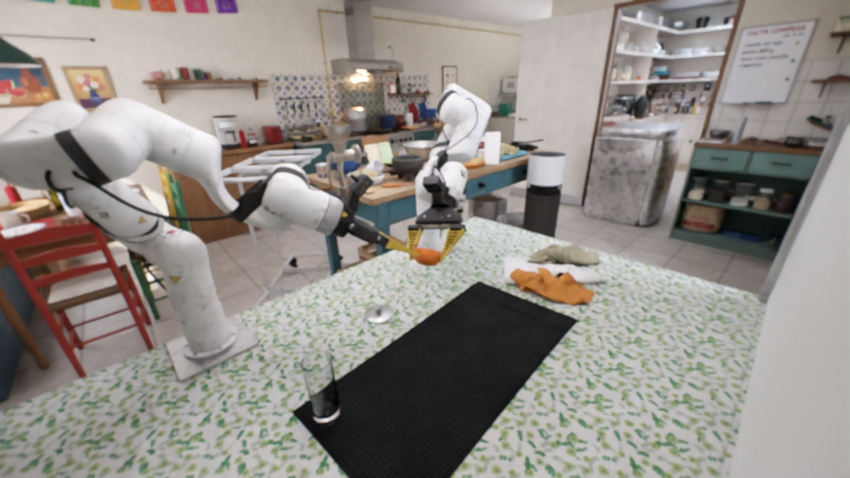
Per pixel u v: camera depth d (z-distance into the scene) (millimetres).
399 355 831
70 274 1710
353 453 609
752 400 607
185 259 744
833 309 360
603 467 574
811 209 833
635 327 900
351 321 966
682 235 3202
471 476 568
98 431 670
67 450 636
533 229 2439
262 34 3685
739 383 722
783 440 351
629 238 3305
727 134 2960
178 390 758
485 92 6292
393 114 4686
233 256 3244
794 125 2741
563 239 3337
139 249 779
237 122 3518
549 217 2377
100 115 497
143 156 534
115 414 706
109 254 1780
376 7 4447
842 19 2323
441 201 835
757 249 2819
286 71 3948
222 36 3459
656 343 842
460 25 5456
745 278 2568
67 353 1788
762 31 2715
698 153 2907
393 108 5057
